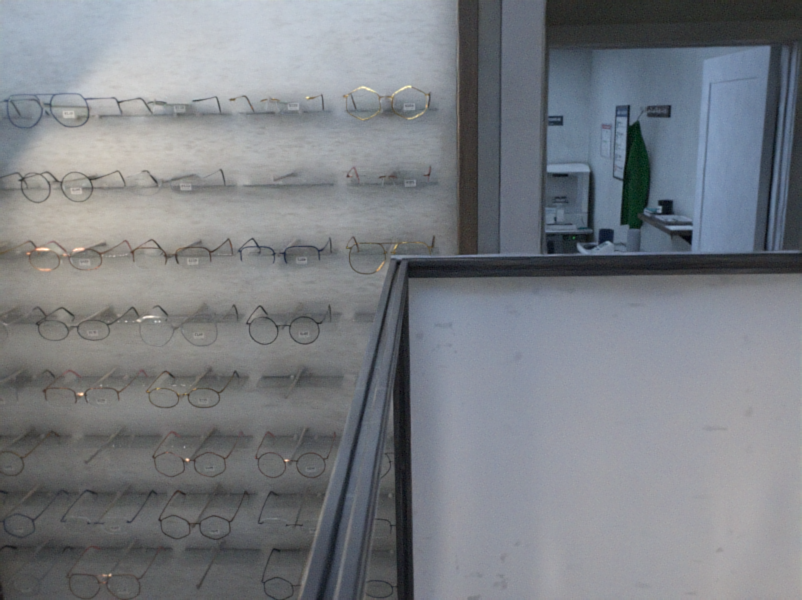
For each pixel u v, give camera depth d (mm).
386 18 1327
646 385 930
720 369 919
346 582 274
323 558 289
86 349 1493
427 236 1409
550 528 970
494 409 942
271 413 1504
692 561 975
